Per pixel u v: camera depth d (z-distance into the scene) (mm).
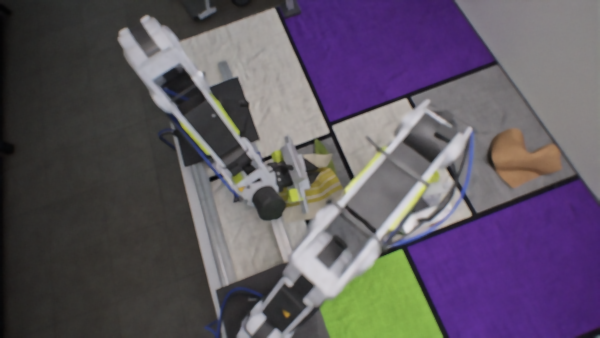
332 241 407
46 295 1528
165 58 414
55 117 1865
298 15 989
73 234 1618
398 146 376
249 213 794
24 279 1562
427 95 861
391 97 868
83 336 1452
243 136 819
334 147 833
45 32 2095
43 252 1600
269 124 871
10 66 2023
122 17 2082
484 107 835
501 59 865
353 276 333
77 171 1735
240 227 784
